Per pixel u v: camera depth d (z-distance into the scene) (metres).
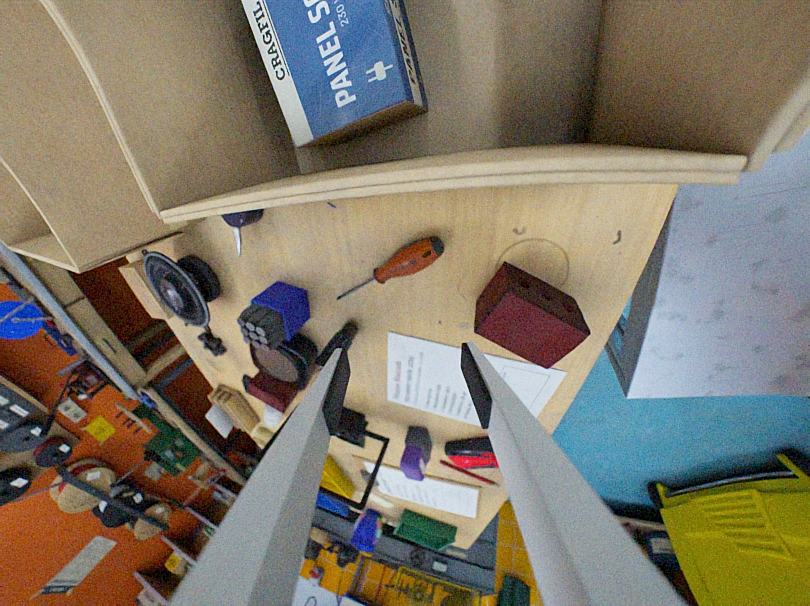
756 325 0.208
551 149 0.097
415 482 0.556
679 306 0.229
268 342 0.276
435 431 0.409
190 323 0.376
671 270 0.215
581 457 1.594
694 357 0.250
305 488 0.056
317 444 0.066
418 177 0.075
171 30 0.111
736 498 1.062
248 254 0.317
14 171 0.142
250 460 2.506
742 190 0.162
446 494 0.544
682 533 1.178
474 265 0.229
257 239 0.298
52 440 1.171
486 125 0.164
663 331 0.249
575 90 0.137
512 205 0.191
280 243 0.289
